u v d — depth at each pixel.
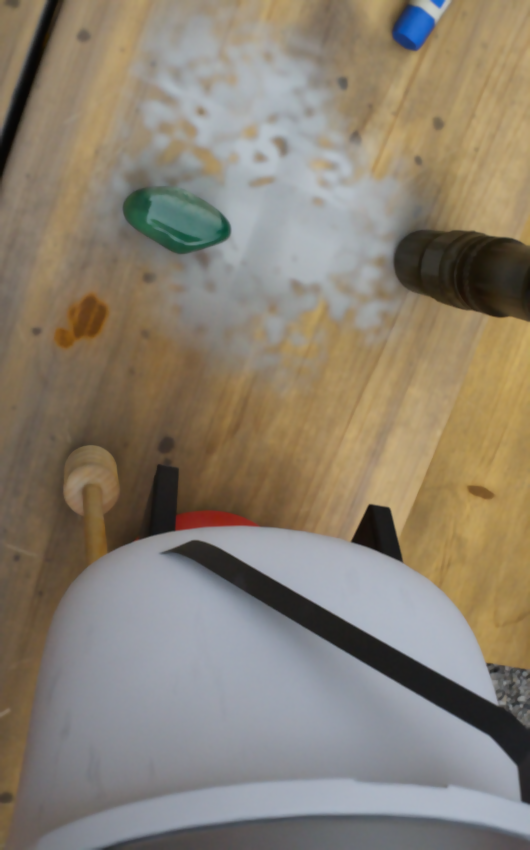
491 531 1.314
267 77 0.287
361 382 0.329
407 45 0.292
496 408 1.256
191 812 0.074
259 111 0.290
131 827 0.075
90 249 0.289
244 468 0.326
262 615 0.107
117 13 0.270
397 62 0.298
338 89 0.295
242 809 0.073
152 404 0.310
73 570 0.320
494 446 1.273
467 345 0.336
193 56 0.279
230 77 0.285
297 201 0.302
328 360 0.323
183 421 0.315
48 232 0.284
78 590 0.119
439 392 0.338
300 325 0.316
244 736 0.092
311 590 0.112
